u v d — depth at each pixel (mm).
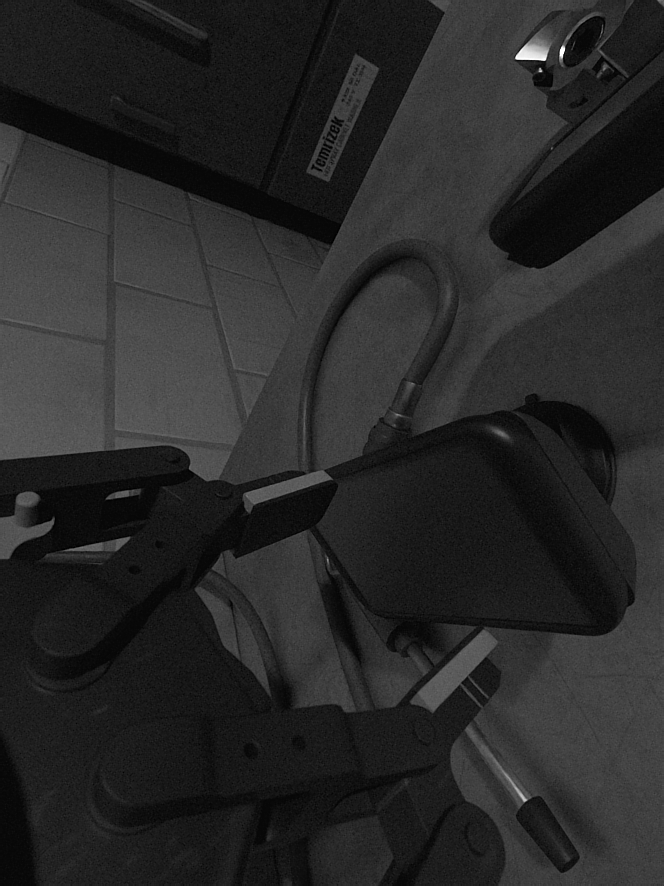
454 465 152
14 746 79
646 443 201
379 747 100
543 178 141
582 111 204
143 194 1326
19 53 1096
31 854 70
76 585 96
